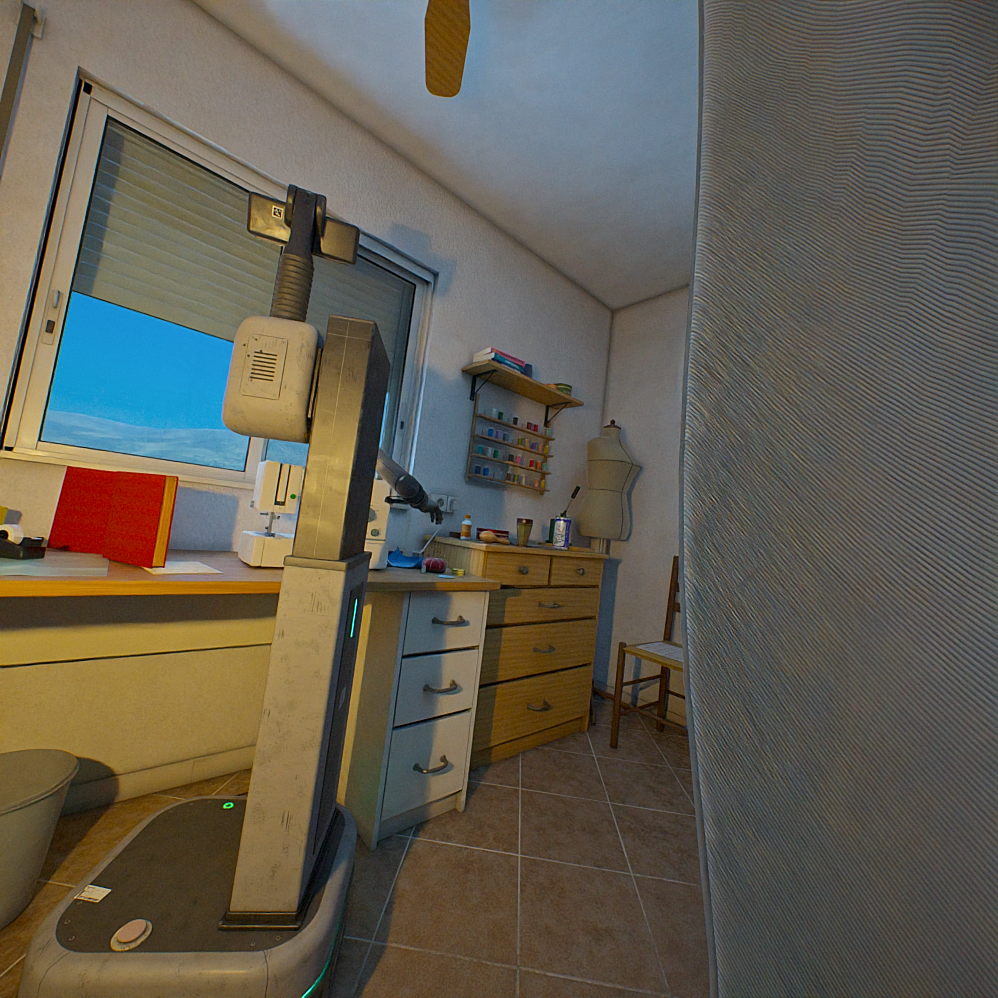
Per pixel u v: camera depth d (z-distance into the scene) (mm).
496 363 1944
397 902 1032
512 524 2298
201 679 1390
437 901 1047
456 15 1137
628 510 2436
